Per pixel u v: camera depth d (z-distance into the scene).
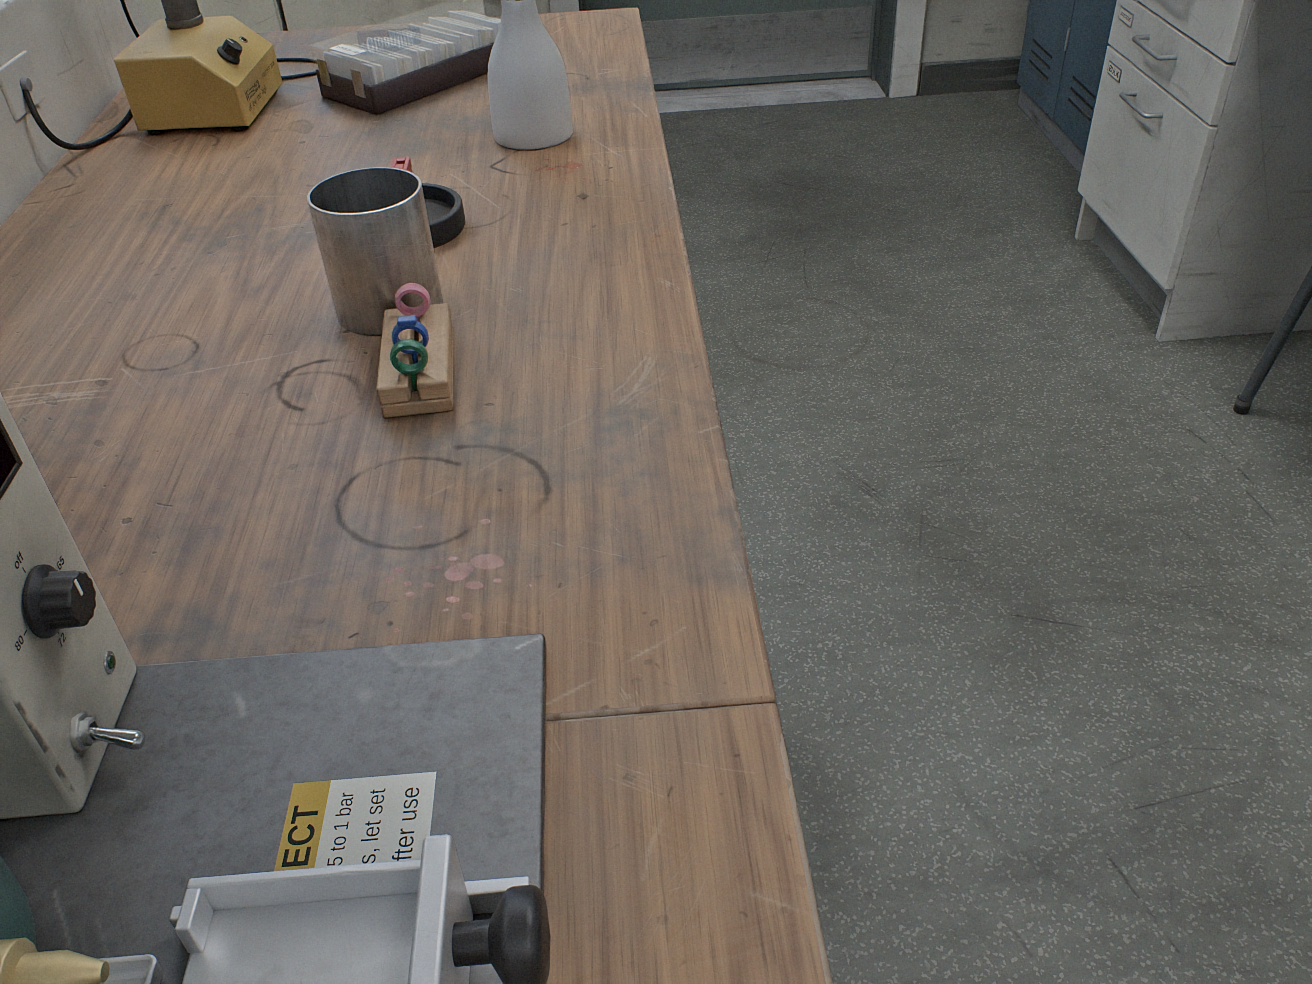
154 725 0.496
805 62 3.663
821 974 0.404
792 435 2.176
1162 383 2.258
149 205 0.962
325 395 0.717
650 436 0.666
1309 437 2.098
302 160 1.026
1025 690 1.655
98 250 0.898
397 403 0.688
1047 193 2.968
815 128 3.394
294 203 0.952
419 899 0.365
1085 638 1.730
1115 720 1.605
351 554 0.595
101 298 0.834
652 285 0.811
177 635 0.554
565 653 0.532
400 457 0.661
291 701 0.504
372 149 1.039
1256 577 1.817
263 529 0.615
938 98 3.542
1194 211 2.194
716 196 3.047
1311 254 2.269
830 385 2.306
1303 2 1.951
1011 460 2.084
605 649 0.533
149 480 0.654
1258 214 2.204
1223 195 2.173
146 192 0.984
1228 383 2.247
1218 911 1.371
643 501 0.619
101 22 1.198
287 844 0.445
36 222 0.945
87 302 0.830
